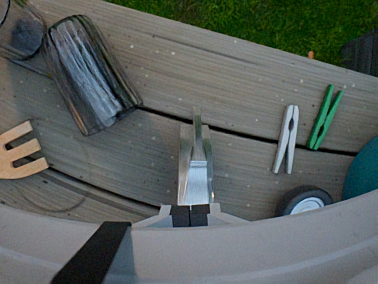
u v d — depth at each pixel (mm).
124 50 314
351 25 1167
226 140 289
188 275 57
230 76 308
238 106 300
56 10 325
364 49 930
